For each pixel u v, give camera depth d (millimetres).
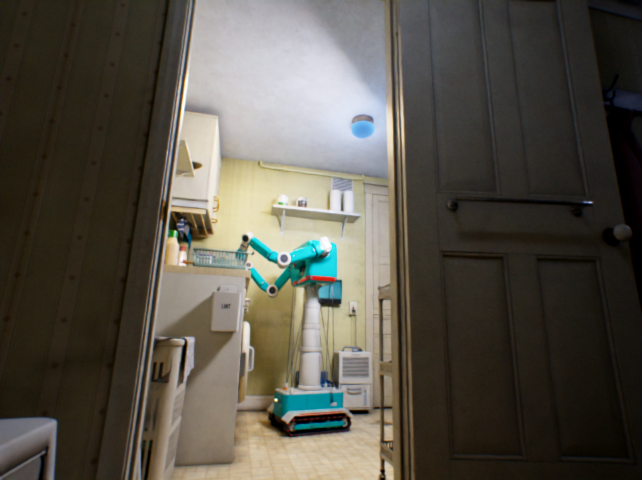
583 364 1174
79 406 947
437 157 1329
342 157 3502
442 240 1244
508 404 1134
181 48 1233
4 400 914
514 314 1196
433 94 1384
